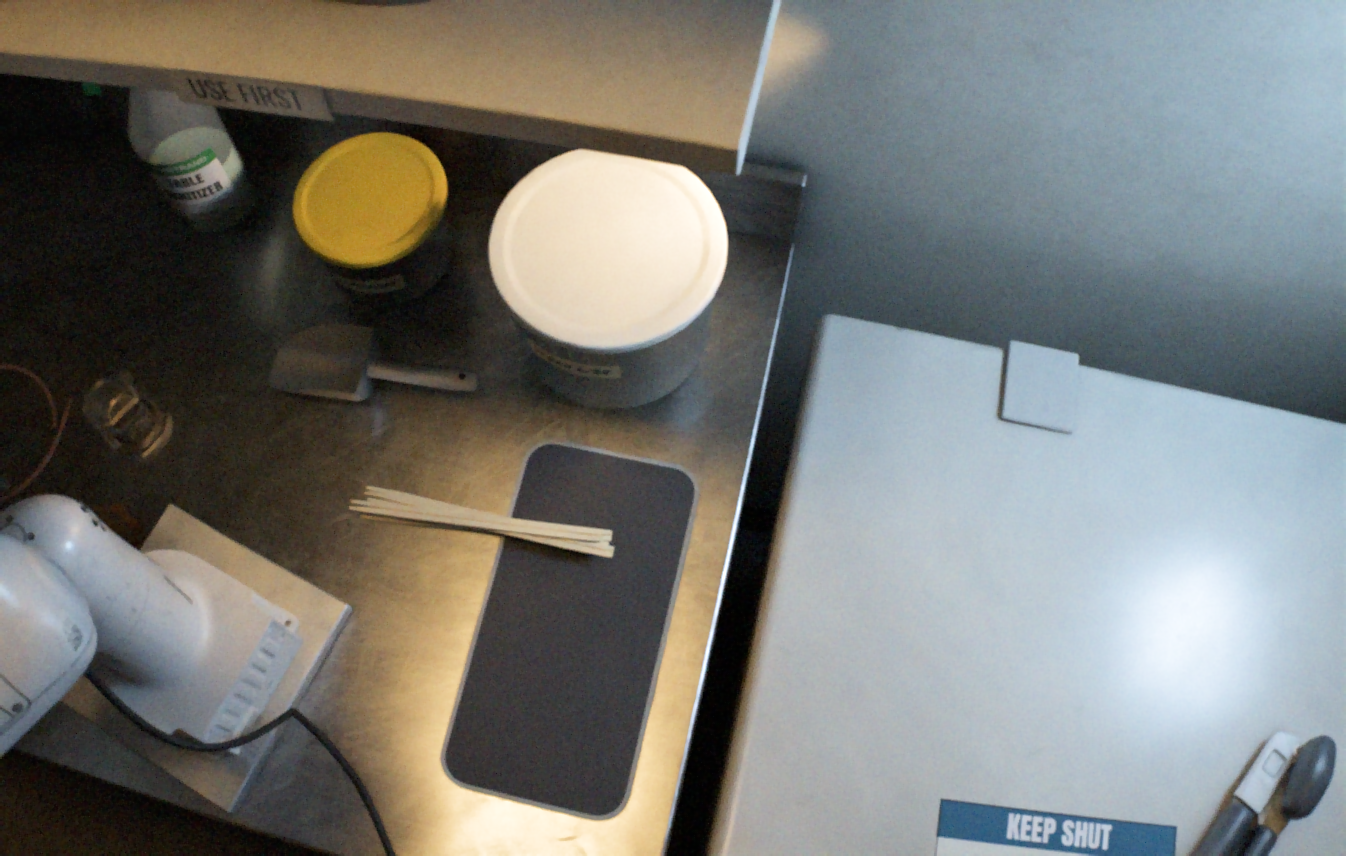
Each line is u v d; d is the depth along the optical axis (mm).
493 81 475
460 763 834
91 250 1029
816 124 886
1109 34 719
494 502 921
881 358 949
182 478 934
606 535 896
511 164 995
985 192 912
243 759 824
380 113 488
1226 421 921
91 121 1069
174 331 991
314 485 929
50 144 1084
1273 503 891
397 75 478
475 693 855
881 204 963
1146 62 732
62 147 1081
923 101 831
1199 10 677
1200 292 957
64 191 1058
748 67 475
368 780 834
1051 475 905
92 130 1085
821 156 922
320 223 922
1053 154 847
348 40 487
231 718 790
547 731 843
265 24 493
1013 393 928
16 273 1022
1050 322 1066
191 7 500
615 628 874
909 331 962
